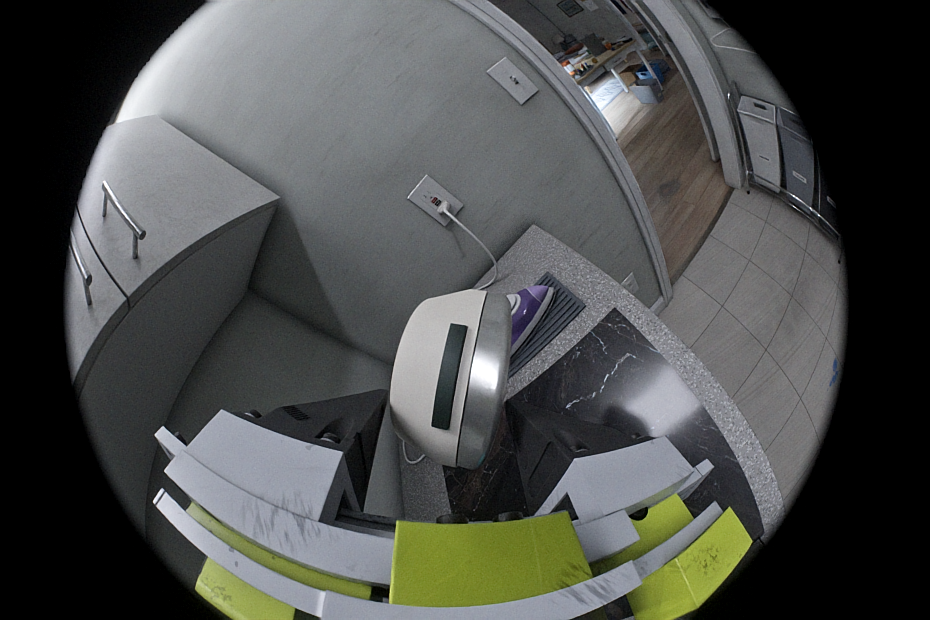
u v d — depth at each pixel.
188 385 0.253
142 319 0.102
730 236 0.678
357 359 0.700
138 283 0.088
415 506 0.392
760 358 0.408
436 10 0.252
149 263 0.107
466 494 0.333
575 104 0.416
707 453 0.122
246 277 0.468
